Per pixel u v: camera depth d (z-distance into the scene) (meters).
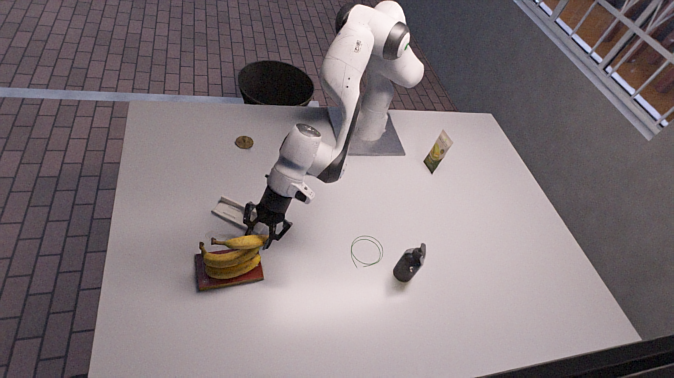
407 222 1.394
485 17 3.059
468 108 3.302
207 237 1.173
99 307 0.981
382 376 1.037
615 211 2.120
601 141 2.182
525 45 2.682
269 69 2.761
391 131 1.674
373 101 1.469
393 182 1.505
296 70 2.756
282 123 1.568
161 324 0.990
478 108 3.178
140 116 1.414
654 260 1.940
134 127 1.375
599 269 2.221
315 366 1.013
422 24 3.963
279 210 0.996
